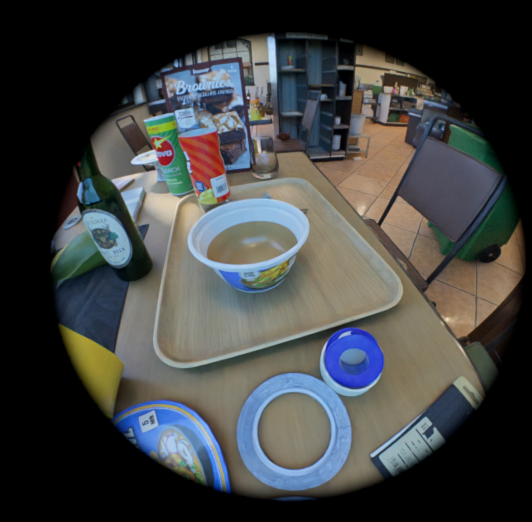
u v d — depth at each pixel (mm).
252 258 301
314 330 210
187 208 433
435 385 180
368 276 279
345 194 2019
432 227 1583
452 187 524
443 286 1158
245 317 239
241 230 309
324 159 2723
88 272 305
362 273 283
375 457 140
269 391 181
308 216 393
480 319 983
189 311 247
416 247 1418
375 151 3114
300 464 143
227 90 437
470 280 1181
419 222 1644
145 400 177
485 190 434
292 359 207
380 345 214
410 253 1377
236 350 204
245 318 238
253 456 144
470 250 1245
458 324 976
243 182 531
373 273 282
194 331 227
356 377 172
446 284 1170
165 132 395
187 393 184
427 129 591
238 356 211
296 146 1672
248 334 224
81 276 299
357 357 204
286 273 255
